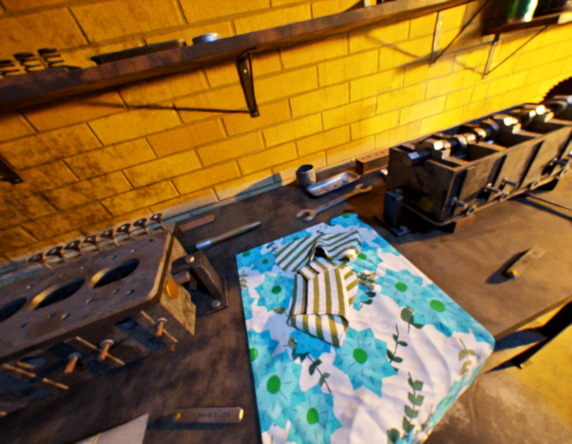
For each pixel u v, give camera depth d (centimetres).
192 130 62.6
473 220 47.0
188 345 37.0
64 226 65.2
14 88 33.1
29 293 34.9
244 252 53.2
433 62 74.6
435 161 41.6
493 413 81.8
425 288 36.7
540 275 34.7
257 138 69.6
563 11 65.5
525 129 46.6
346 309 35.4
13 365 28.4
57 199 61.0
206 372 33.0
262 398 28.9
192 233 65.1
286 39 42.7
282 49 59.2
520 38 80.9
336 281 40.1
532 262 35.9
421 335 31.2
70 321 28.4
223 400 29.7
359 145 83.2
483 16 72.0
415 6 44.6
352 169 78.1
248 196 79.6
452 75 80.0
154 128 59.4
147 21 48.4
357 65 67.6
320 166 82.6
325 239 50.7
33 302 33.4
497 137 45.3
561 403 80.4
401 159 46.5
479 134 41.4
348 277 41.0
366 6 46.4
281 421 26.6
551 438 74.5
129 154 60.8
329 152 80.7
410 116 83.6
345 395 27.4
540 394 83.3
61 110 51.6
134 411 30.7
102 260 38.4
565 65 95.2
